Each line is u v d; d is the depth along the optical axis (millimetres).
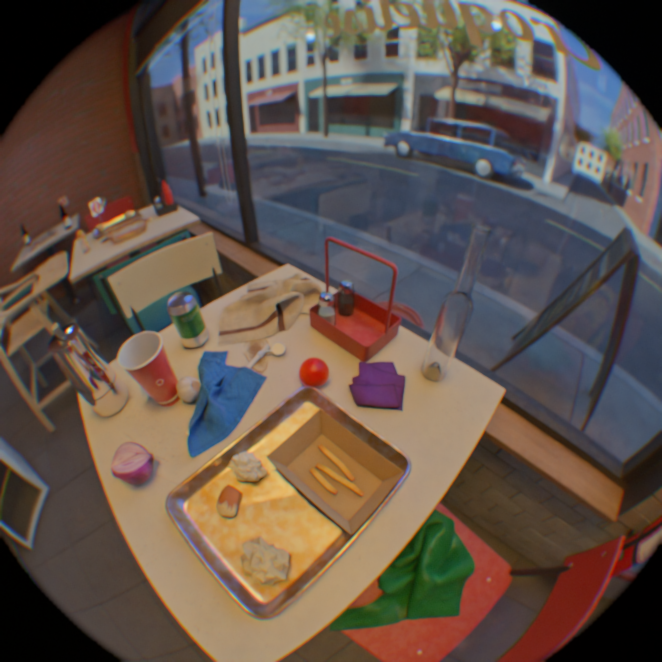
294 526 346
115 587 611
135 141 1754
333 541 331
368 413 487
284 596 265
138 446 370
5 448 673
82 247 1048
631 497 360
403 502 371
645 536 213
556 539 585
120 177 2040
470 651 490
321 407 491
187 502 358
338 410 472
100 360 415
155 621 551
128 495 351
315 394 498
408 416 481
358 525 316
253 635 222
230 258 1246
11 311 742
